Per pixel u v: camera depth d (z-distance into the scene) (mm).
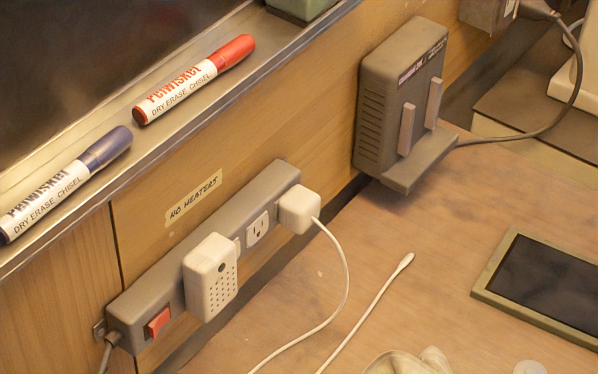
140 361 984
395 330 1100
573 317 1102
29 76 650
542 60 1471
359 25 1054
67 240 790
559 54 1483
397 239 1200
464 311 1122
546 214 1237
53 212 664
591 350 1085
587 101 1370
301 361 1066
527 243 1182
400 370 986
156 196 871
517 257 1165
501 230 1215
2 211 663
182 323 1023
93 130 725
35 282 780
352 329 1099
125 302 882
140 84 749
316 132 1084
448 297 1136
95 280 850
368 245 1192
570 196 1262
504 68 1706
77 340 870
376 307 1123
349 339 1089
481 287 1131
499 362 1072
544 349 1086
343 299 1051
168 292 895
